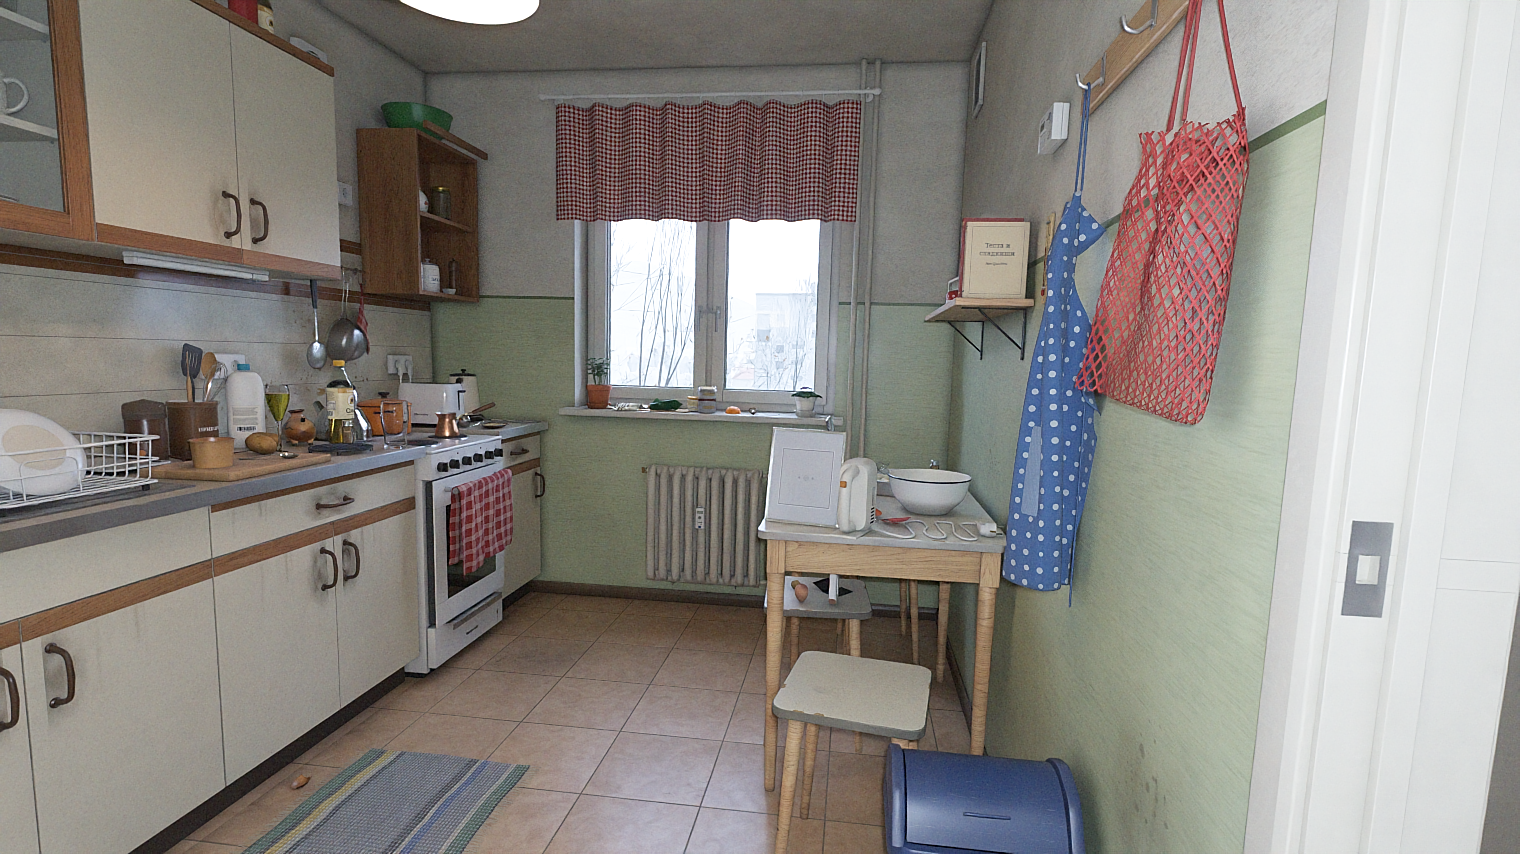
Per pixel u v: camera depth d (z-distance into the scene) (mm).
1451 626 627
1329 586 644
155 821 1593
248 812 1836
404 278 2965
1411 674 624
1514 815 1570
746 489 3307
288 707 1963
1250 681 763
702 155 3147
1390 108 595
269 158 2127
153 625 1570
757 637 3073
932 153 3119
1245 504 787
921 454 3266
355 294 2948
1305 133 708
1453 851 647
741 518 3224
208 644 1707
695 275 3453
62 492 1461
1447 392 597
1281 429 727
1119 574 1142
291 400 2638
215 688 1732
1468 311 588
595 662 2781
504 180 3375
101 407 1972
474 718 2334
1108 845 1140
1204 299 877
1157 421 1023
